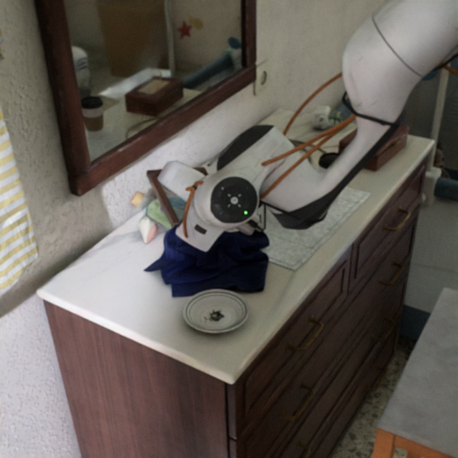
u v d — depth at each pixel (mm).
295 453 1609
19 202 1050
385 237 1680
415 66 866
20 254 1087
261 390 1285
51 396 1546
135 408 1406
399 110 922
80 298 1331
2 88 1163
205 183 1024
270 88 1972
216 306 1277
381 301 1866
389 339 2074
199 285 1339
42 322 1440
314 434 1696
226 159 1018
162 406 1338
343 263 1463
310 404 1588
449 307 1344
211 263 1384
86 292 1345
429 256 2526
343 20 2254
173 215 1455
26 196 1288
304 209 1021
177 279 1342
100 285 1361
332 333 1561
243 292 1315
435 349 1251
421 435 1095
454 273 2439
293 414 1496
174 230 1427
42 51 1212
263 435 1374
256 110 1942
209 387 1208
